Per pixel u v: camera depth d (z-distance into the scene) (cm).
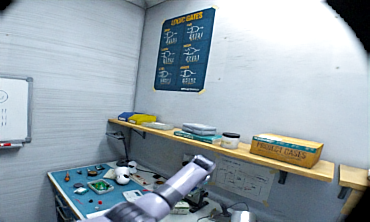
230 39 89.4
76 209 76.7
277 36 74.0
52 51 99.9
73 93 114.1
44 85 101.4
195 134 86.1
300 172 52.0
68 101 113.0
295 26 68.5
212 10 95.3
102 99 128.6
